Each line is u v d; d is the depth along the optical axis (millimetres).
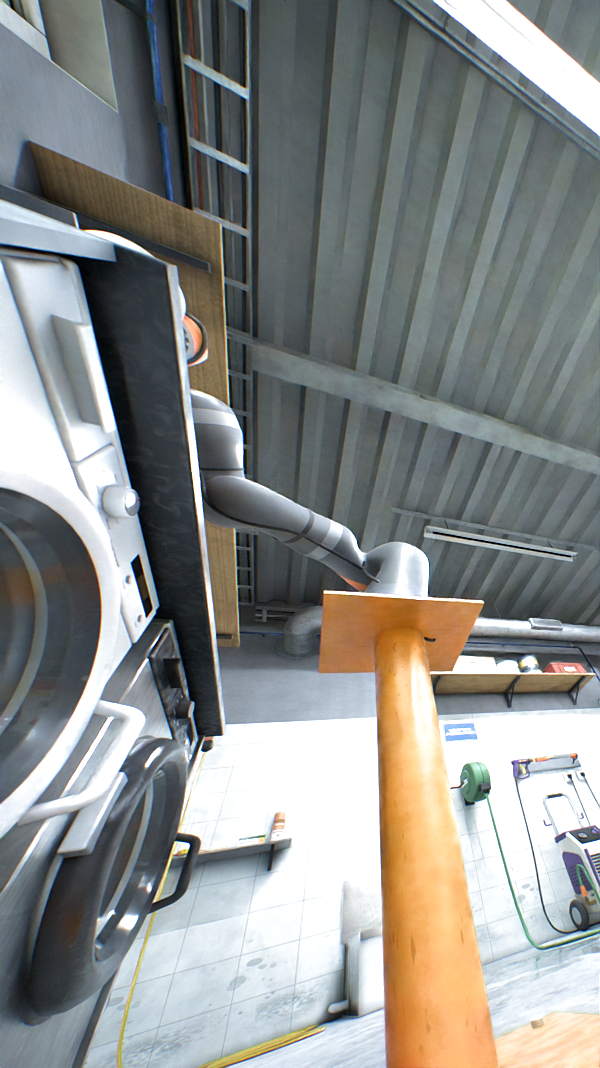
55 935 470
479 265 2422
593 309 2756
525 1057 456
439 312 2602
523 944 2382
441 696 3788
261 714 3015
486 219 2282
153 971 1812
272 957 1978
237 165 1685
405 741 668
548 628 4389
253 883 2187
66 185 1123
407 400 2661
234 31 1682
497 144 2108
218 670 958
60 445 412
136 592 623
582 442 3588
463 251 2401
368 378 2725
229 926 2017
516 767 3298
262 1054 1428
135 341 463
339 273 2330
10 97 1002
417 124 1973
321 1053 1033
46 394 386
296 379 2414
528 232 2390
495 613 5218
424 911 482
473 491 3637
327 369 2414
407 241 2306
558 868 2826
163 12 1571
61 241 335
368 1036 1060
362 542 3761
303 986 1934
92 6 1248
